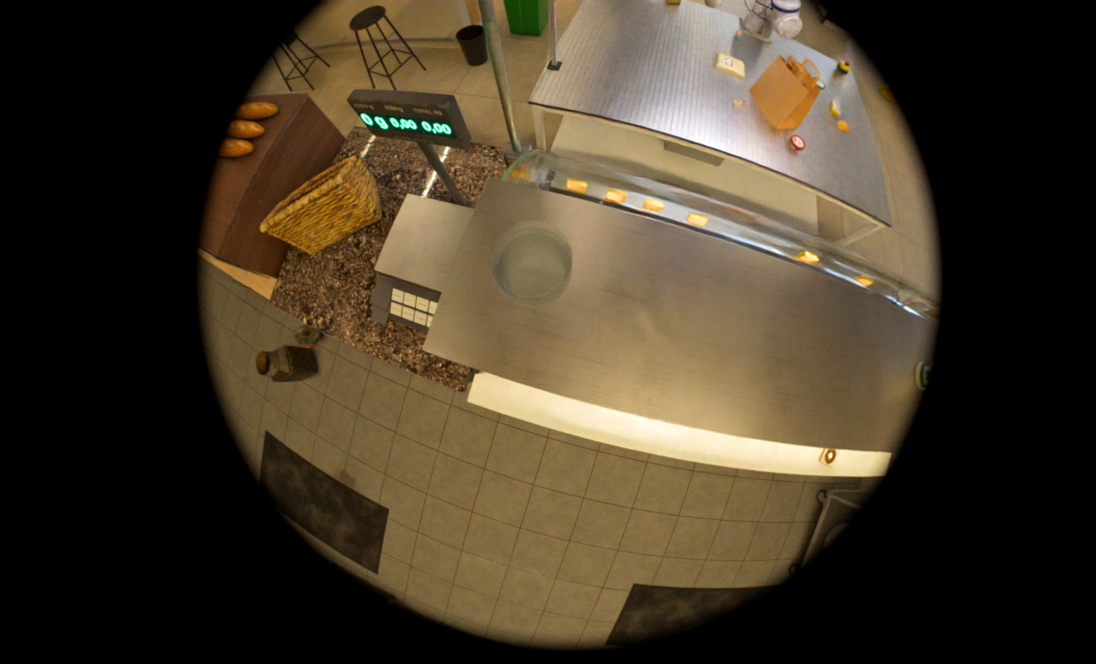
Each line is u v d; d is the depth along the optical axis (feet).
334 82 7.764
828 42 8.935
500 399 2.723
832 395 1.518
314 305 2.919
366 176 3.032
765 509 4.835
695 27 4.544
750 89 4.077
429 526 4.762
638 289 1.687
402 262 2.684
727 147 3.779
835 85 4.361
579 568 4.600
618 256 1.735
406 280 2.682
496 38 1.602
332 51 8.302
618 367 1.579
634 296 1.677
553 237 1.762
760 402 1.523
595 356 1.594
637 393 1.545
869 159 3.887
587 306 1.661
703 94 4.037
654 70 4.146
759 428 1.485
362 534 4.581
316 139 3.082
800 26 3.655
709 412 1.515
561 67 4.127
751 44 4.498
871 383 1.526
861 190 3.699
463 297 1.668
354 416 5.288
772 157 3.767
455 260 1.723
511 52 7.821
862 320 1.640
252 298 5.872
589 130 6.119
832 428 1.464
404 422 5.307
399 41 7.256
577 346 1.606
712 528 4.782
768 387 1.544
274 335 5.655
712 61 4.272
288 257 3.066
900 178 7.084
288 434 5.076
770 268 1.727
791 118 3.826
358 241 3.116
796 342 1.609
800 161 3.774
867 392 1.512
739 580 4.386
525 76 7.523
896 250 6.373
